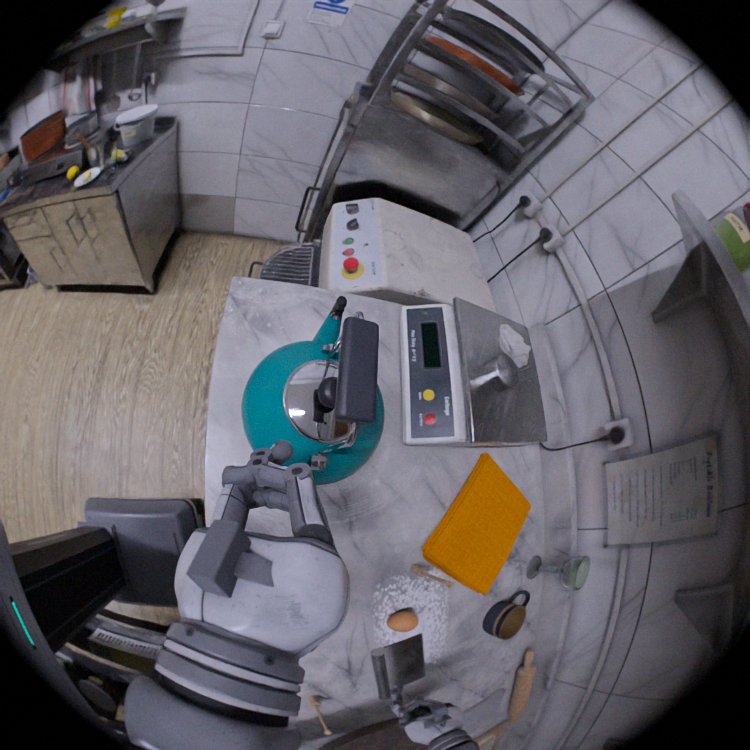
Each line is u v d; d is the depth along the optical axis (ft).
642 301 1.323
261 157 3.278
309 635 0.222
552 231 2.004
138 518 2.058
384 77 1.345
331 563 0.314
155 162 2.150
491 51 1.323
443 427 1.462
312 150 3.332
